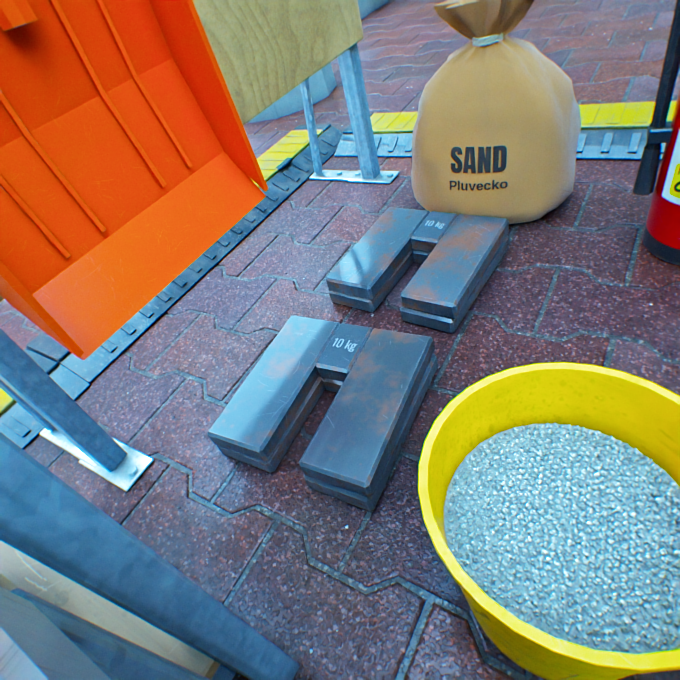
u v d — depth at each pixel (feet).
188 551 1.865
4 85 1.448
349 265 2.664
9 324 3.522
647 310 2.181
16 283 1.392
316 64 2.776
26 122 1.521
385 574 1.629
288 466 2.037
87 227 1.695
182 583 0.934
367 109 3.451
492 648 1.406
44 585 1.343
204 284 3.266
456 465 1.375
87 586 0.749
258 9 2.321
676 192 2.139
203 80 1.907
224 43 2.193
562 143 2.533
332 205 3.644
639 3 5.373
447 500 1.324
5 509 0.612
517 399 1.360
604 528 1.166
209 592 1.729
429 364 2.131
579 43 4.892
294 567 1.721
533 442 1.368
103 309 1.696
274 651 1.323
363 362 2.099
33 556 0.662
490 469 1.346
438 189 2.894
